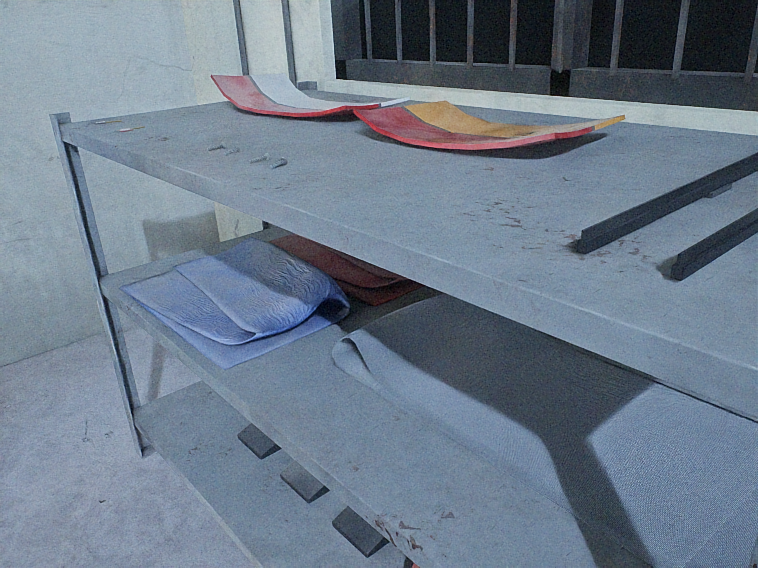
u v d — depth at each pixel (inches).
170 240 84.39
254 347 39.10
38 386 70.31
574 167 27.44
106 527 50.18
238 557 46.78
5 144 68.55
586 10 40.48
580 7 39.97
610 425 30.27
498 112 42.21
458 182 26.03
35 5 66.83
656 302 15.02
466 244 19.25
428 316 37.78
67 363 74.78
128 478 55.44
